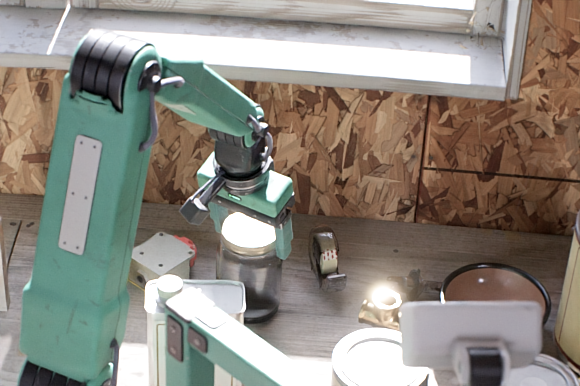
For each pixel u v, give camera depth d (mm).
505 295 2012
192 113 1627
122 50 1425
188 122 2102
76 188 1482
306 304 2040
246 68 2019
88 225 1489
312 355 1968
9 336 1983
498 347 1037
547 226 2162
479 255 2123
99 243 1490
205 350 1257
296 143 2109
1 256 1954
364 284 2072
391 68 2022
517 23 1938
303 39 2071
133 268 2041
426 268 2100
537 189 2120
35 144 2151
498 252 2131
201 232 2147
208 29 2085
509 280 2012
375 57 2041
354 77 2012
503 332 1049
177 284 1780
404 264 2105
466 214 2163
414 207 2164
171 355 1298
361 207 2173
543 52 1969
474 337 1048
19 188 2207
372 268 2097
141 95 1437
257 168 1826
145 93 1442
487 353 1024
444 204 2155
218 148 1809
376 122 2072
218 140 1785
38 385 1566
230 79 2034
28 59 2040
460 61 2041
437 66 2030
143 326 2002
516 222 2163
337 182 2148
